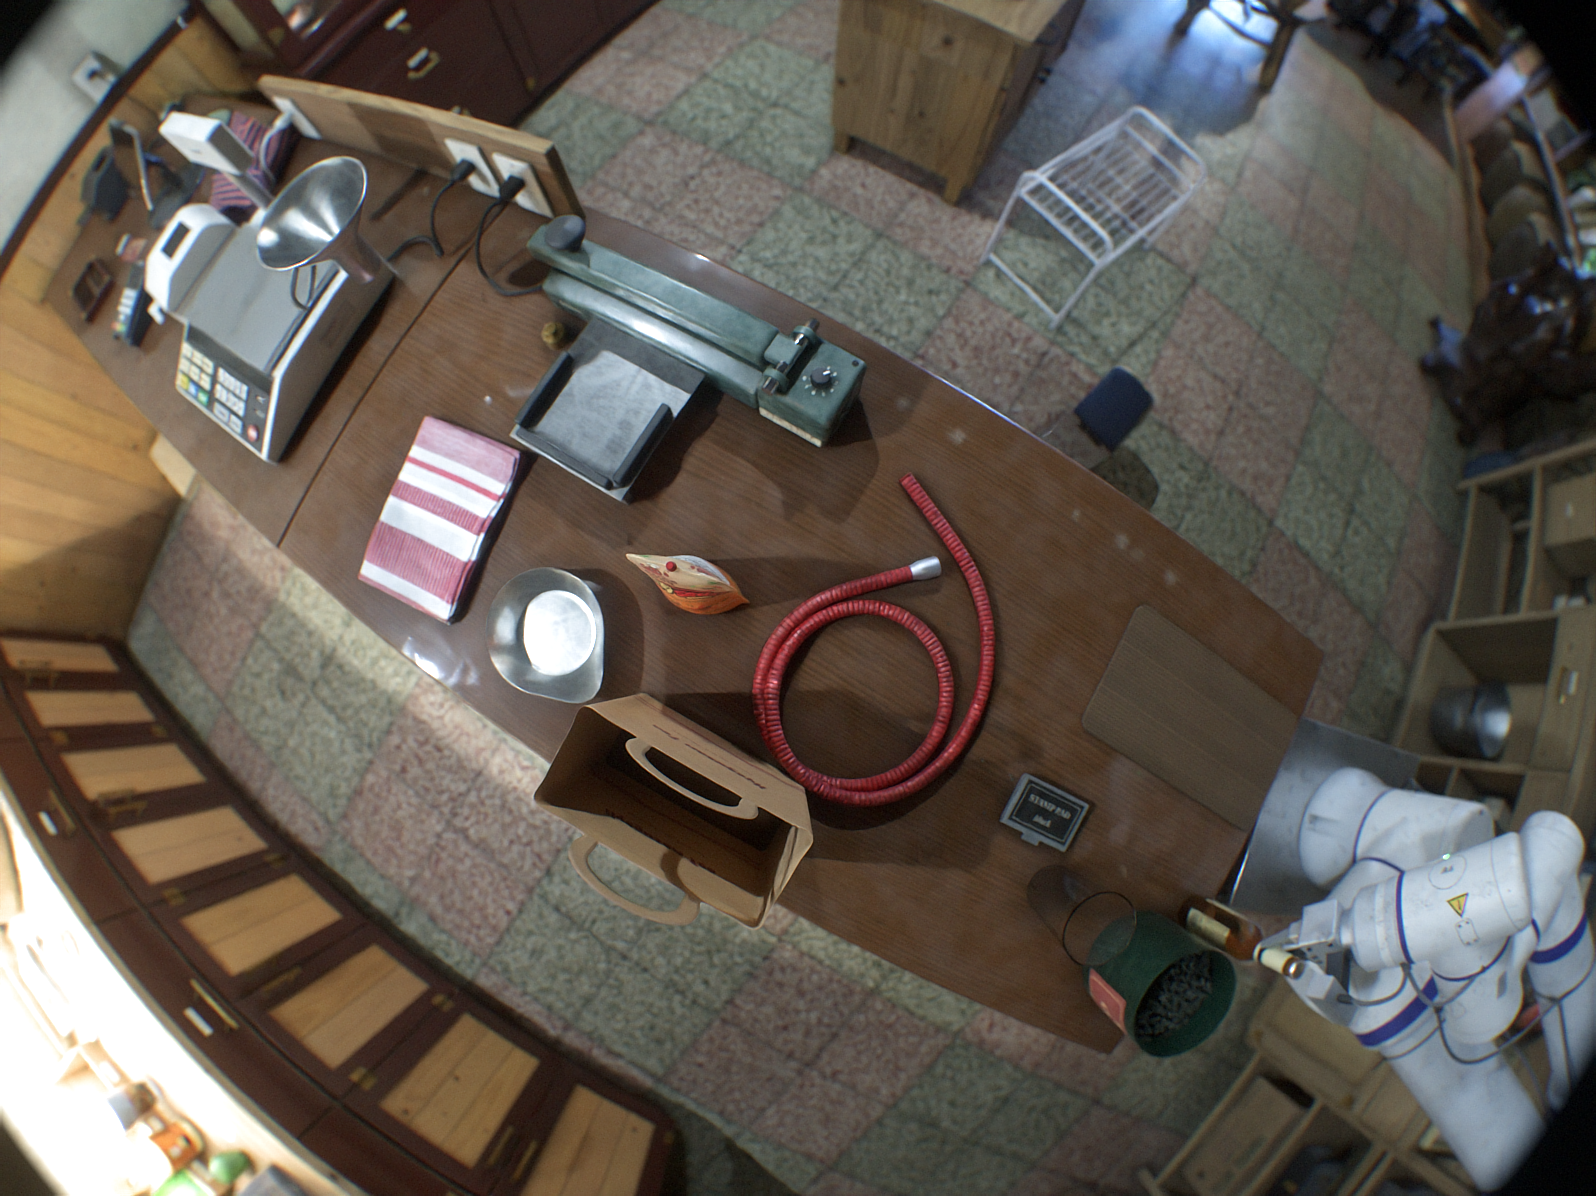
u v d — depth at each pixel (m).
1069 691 0.746
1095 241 1.770
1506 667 1.335
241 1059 0.778
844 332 0.793
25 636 1.151
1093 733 0.736
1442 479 1.688
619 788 0.681
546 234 0.652
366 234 0.824
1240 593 0.755
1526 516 1.501
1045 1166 1.474
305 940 1.223
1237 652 0.747
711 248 1.769
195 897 1.053
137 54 0.701
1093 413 1.401
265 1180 0.613
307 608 1.674
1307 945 0.473
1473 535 1.544
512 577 0.766
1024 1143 1.488
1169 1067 1.503
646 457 0.739
